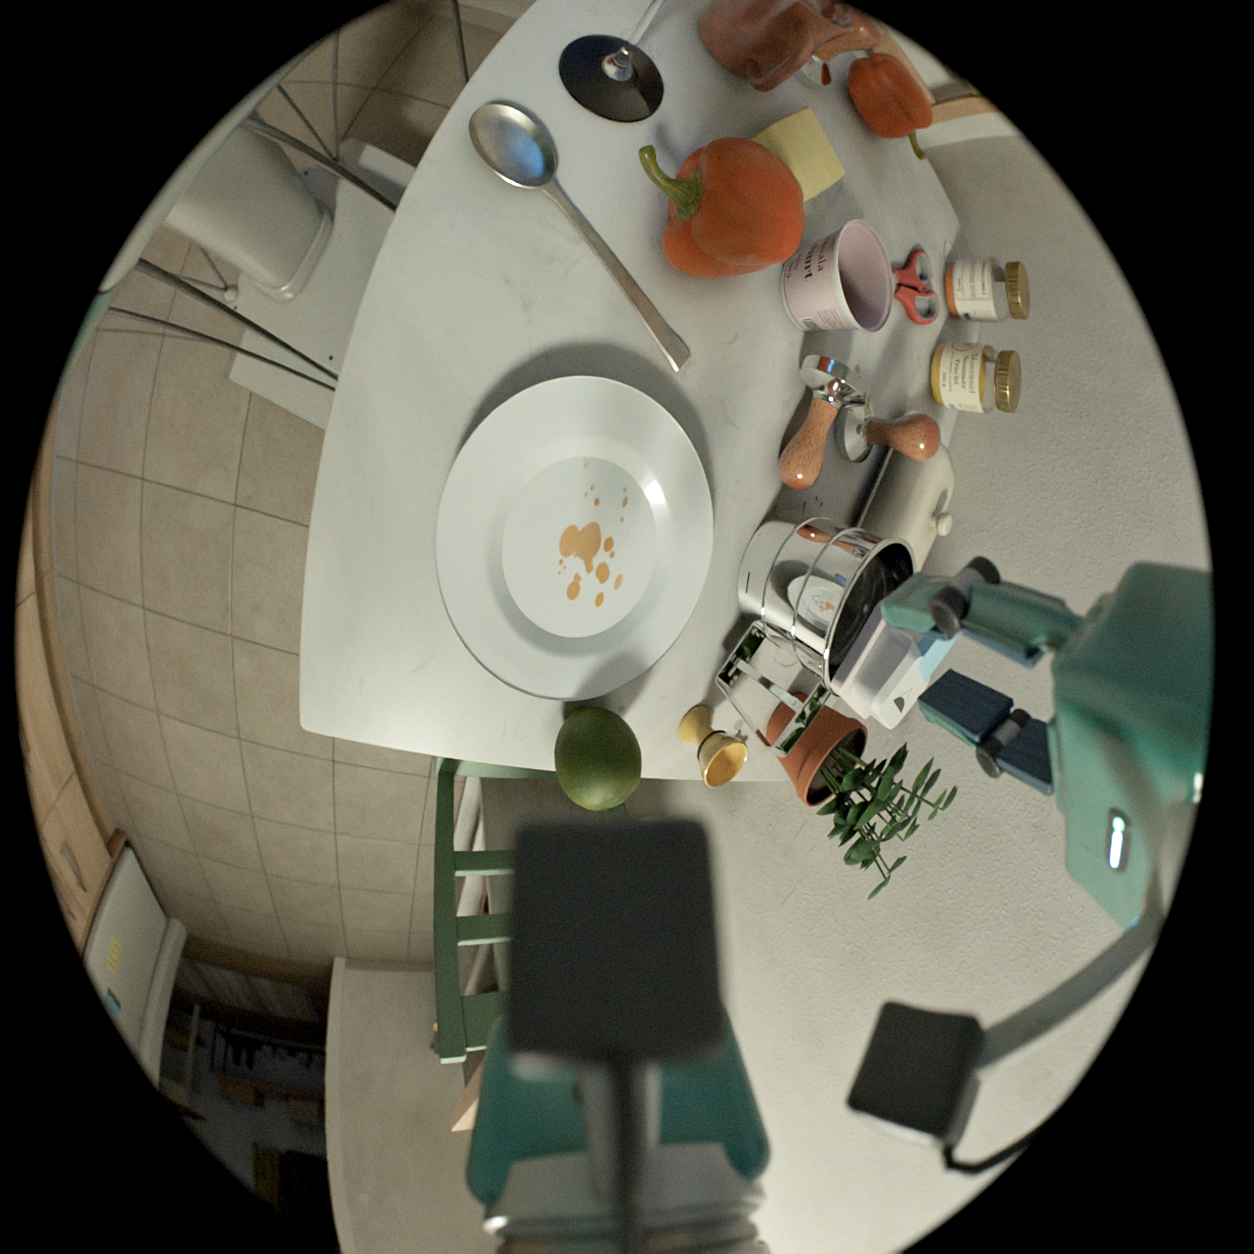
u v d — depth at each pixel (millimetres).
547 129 127
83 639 450
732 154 112
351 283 424
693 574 270
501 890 651
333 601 198
